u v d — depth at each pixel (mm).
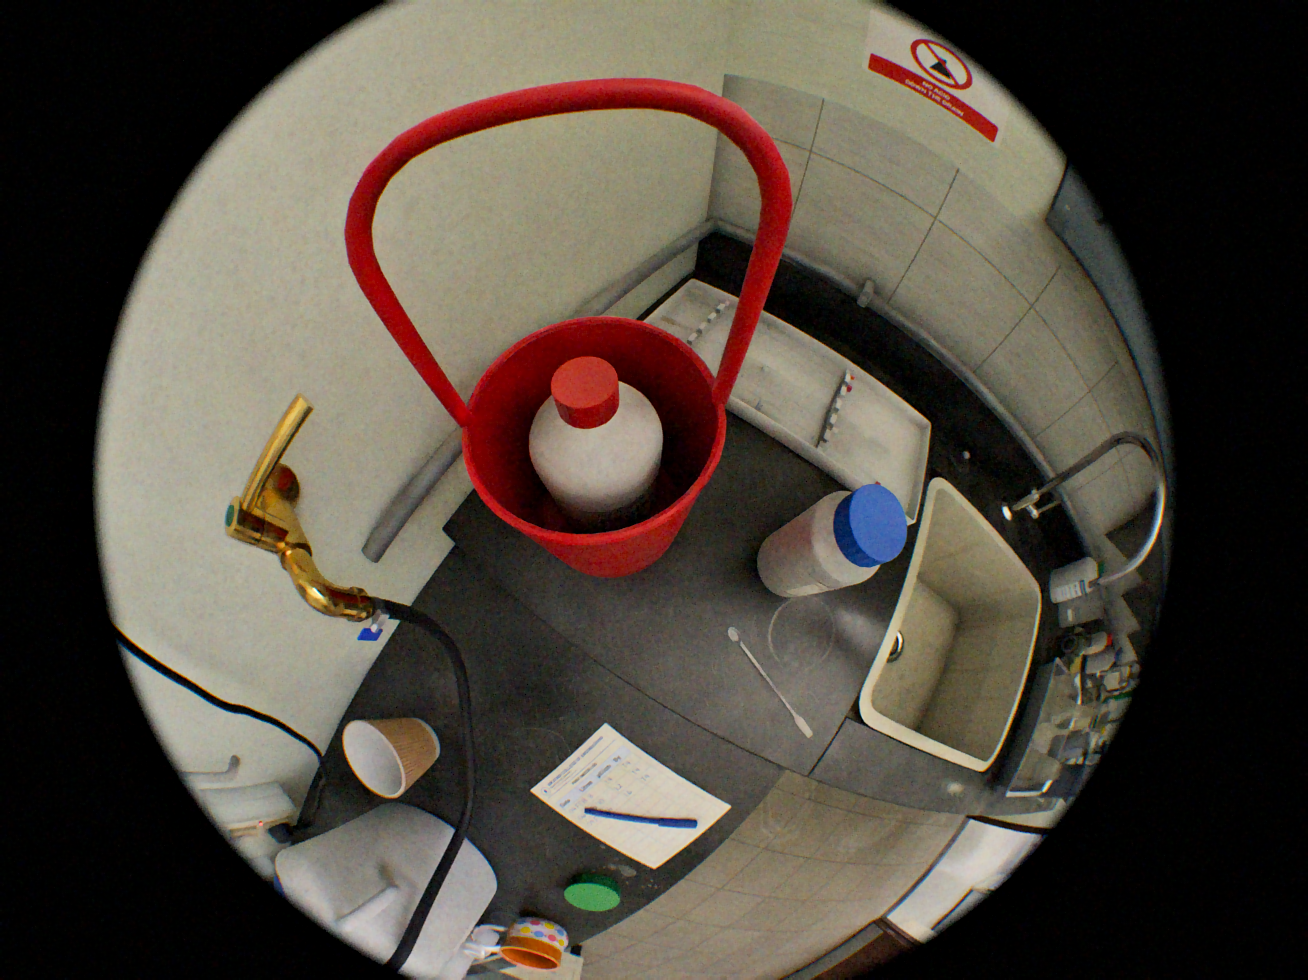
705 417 239
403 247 159
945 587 549
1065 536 289
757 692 310
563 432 205
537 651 373
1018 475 361
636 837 268
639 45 122
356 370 185
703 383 226
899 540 196
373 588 308
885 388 434
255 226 52
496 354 313
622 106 54
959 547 448
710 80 213
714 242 496
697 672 321
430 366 149
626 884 230
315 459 183
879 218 293
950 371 383
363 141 73
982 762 202
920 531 376
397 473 277
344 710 311
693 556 370
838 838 716
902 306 380
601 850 260
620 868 245
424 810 261
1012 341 252
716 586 357
